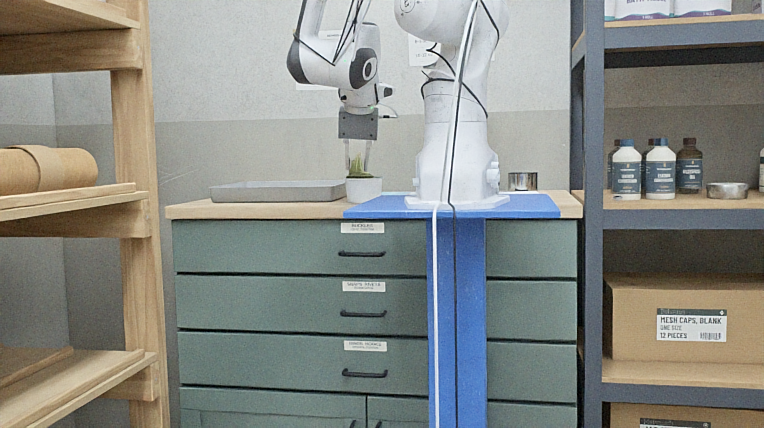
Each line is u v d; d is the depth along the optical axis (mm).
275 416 1639
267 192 1665
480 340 1191
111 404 2237
